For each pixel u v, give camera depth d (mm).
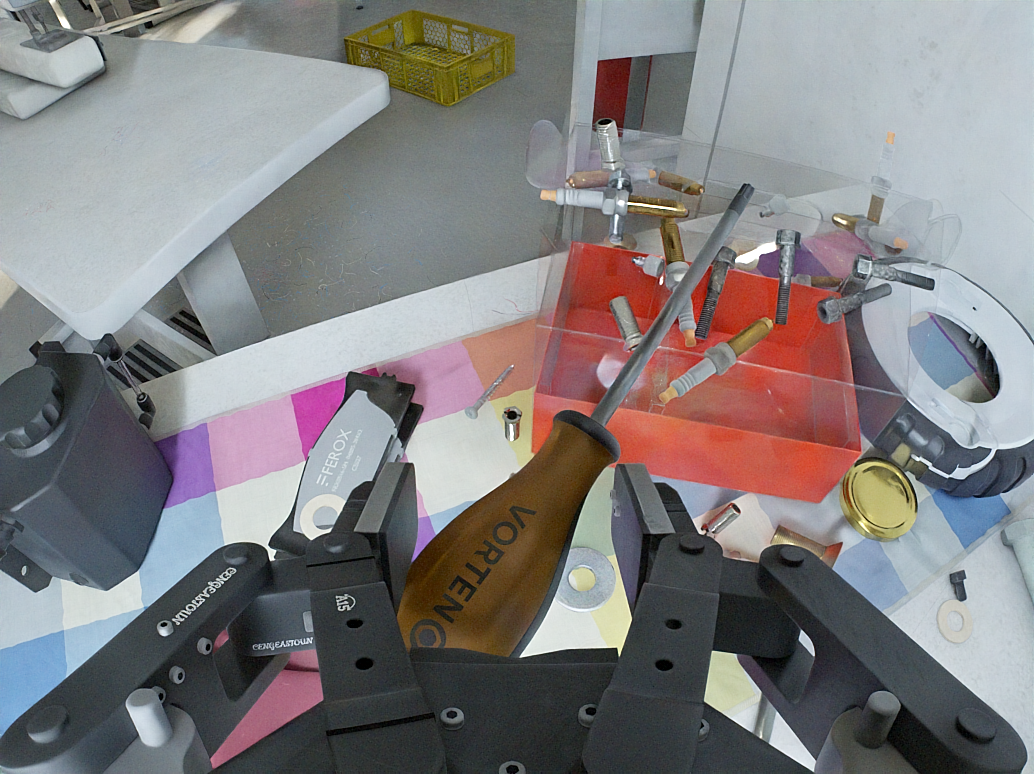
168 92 831
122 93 852
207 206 635
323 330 523
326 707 64
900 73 635
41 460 302
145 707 68
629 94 1400
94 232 621
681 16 1246
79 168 714
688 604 88
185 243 619
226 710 91
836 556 371
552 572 140
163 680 77
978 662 346
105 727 64
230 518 418
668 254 330
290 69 840
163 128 757
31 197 681
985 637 356
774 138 925
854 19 664
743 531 415
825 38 727
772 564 105
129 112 803
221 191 651
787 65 824
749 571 112
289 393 483
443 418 470
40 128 806
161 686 76
